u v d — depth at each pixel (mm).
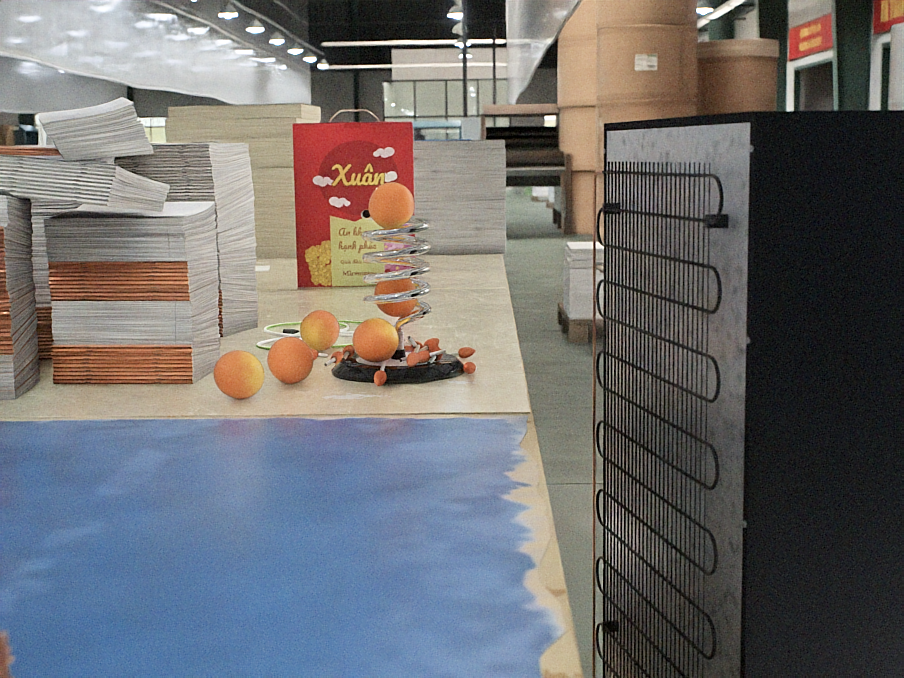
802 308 1444
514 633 1019
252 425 1820
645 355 1774
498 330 2754
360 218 3693
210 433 1771
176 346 2147
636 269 1719
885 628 1523
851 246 1446
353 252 3707
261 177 4744
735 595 1510
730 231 1479
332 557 1218
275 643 1005
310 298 3423
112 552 1243
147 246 2132
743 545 1480
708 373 1560
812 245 1436
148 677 943
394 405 1949
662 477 1730
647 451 1710
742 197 1444
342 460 1603
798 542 1484
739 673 1509
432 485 1476
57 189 2062
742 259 1451
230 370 1977
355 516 1354
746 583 1478
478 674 939
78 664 969
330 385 2127
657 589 1768
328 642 1005
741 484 1480
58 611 1083
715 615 1572
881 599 1517
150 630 1037
